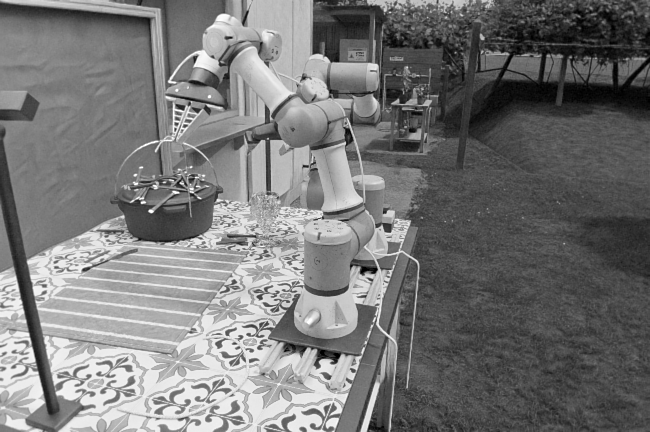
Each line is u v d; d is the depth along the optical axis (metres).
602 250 3.659
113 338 0.924
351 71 1.085
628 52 7.787
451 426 1.889
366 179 1.232
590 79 11.631
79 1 1.297
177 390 0.792
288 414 0.745
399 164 6.477
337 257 0.871
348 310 0.914
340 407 0.763
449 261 3.462
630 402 2.015
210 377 0.827
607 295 2.991
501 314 2.758
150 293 1.101
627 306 2.833
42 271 1.205
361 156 6.862
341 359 0.851
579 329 2.609
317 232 0.864
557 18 7.627
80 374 0.823
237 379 0.824
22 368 0.833
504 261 3.476
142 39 1.630
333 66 1.098
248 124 2.974
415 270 3.304
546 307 2.840
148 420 0.725
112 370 0.837
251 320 1.008
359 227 0.964
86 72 1.410
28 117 0.555
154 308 1.037
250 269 1.244
